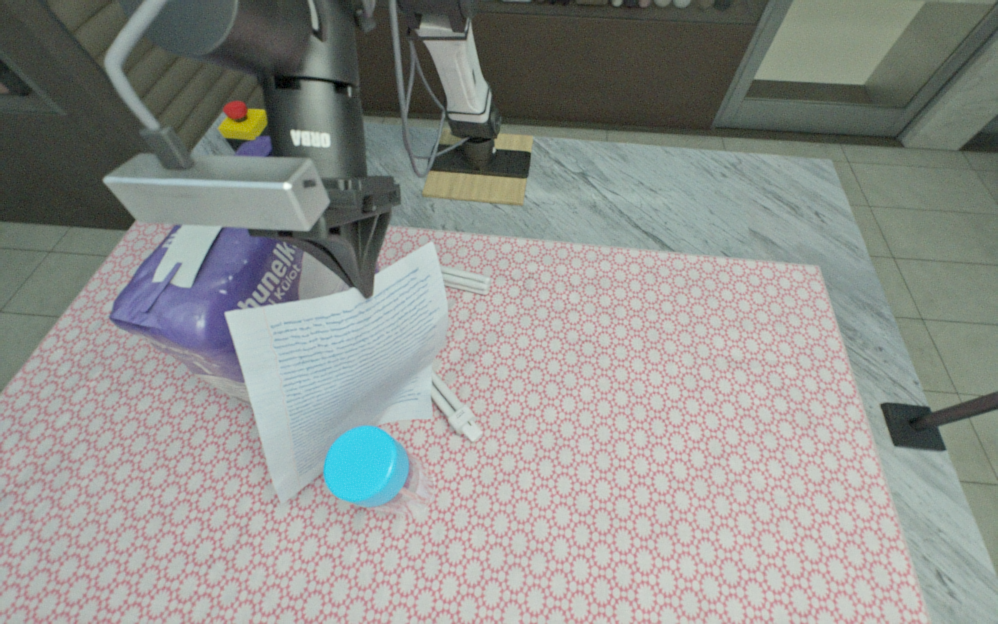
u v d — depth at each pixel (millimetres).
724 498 515
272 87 238
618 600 462
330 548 487
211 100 1730
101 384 591
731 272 691
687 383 592
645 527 499
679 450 545
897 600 462
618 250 715
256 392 337
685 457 540
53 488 521
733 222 749
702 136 2140
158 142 177
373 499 349
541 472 531
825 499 515
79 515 505
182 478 527
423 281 427
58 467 533
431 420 565
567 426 561
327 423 429
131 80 1395
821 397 582
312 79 246
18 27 1064
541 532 496
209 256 376
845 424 562
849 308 657
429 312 446
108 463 536
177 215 195
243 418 566
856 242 726
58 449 545
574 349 619
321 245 287
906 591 466
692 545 489
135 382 592
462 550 487
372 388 445
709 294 669
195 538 493
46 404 576
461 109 637
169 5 169
